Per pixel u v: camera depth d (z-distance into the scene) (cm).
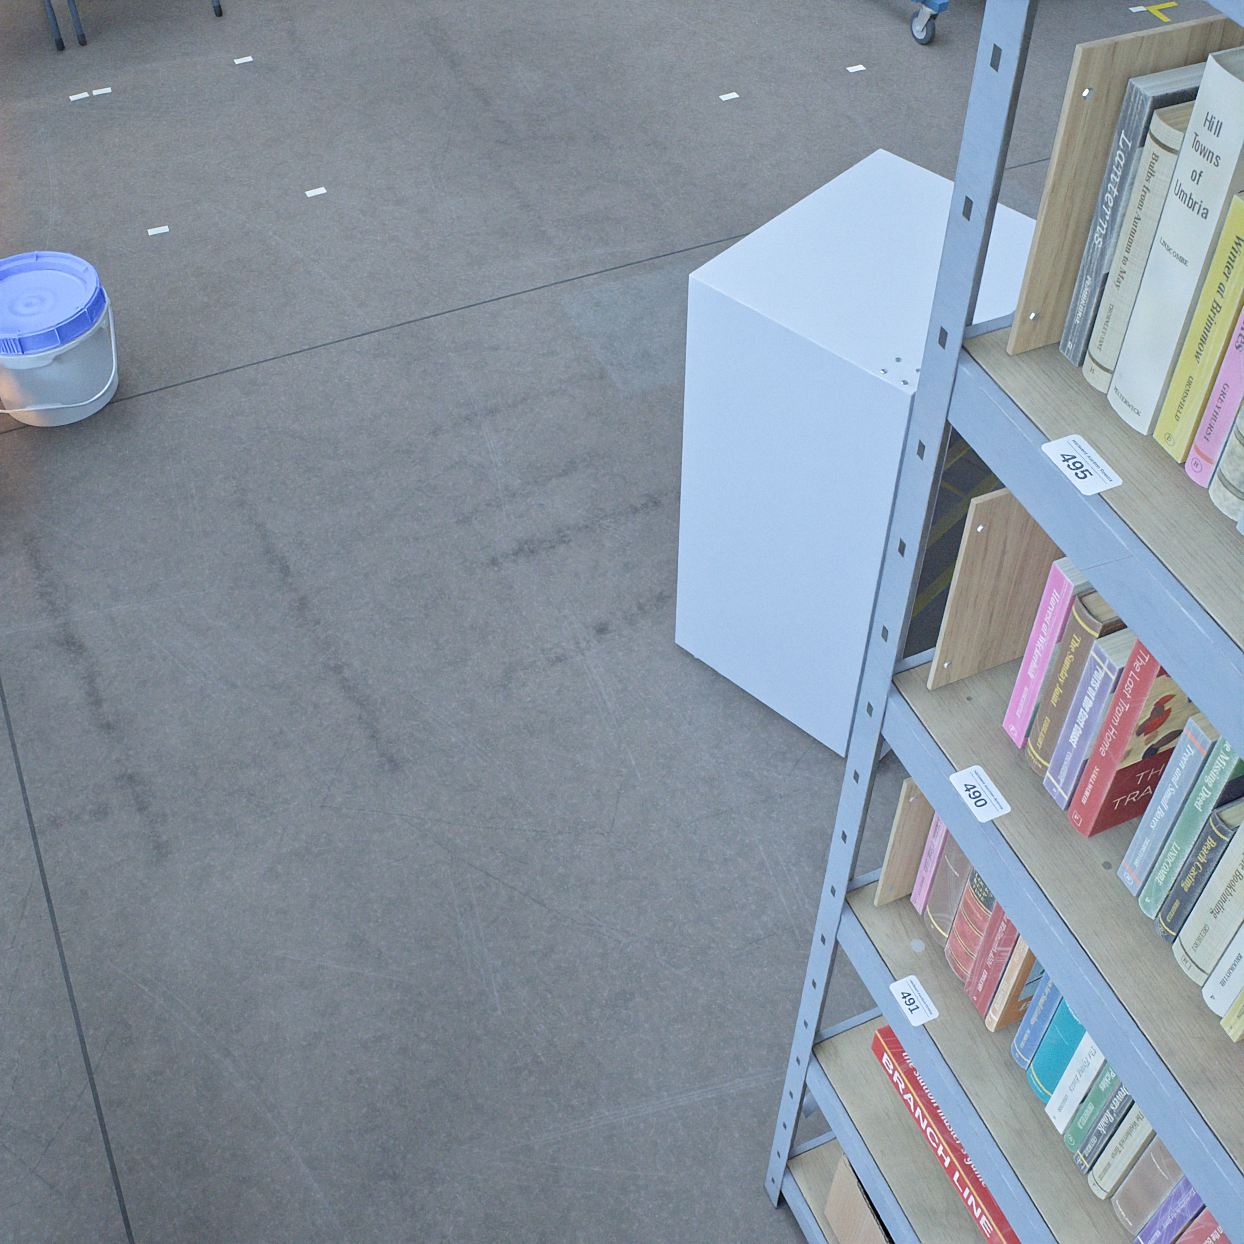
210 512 308.9
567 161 395.7
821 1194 206.5
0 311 313.9
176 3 453.2
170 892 250.4
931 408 103.3
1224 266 83.2
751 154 399.0
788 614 254.3
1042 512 95.1
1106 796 112.5
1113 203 89.6
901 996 146.8
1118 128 87.0
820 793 265.0
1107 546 89.7
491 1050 232.8
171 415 328.5
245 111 411.5
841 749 267.1
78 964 241.3
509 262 366.0
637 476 317.1
